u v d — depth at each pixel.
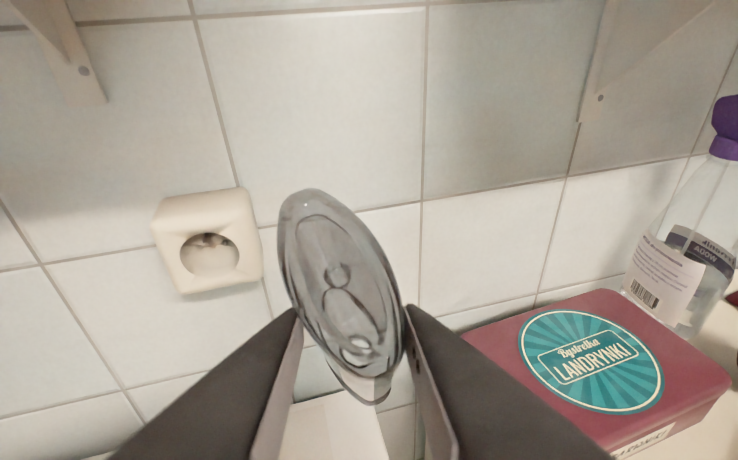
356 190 0.324
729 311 0.448
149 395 0.384
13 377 0.332
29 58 0.223
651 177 0.409
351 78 0.276
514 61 0.302
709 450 0.318
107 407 0.377
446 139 0.322
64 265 0.292
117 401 0.377
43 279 0.294
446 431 0.090
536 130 0.340
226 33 0.242
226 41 0.244
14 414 0.352
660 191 0.424
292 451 0.371
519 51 0.298
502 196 0.369
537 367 0.323
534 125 0.337
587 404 0.293
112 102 0.245
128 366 0.358
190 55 0.243
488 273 0.421
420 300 0.415
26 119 0.238
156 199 0.285
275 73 0.261
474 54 0.290
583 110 0.337
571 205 0.400
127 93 0.245
